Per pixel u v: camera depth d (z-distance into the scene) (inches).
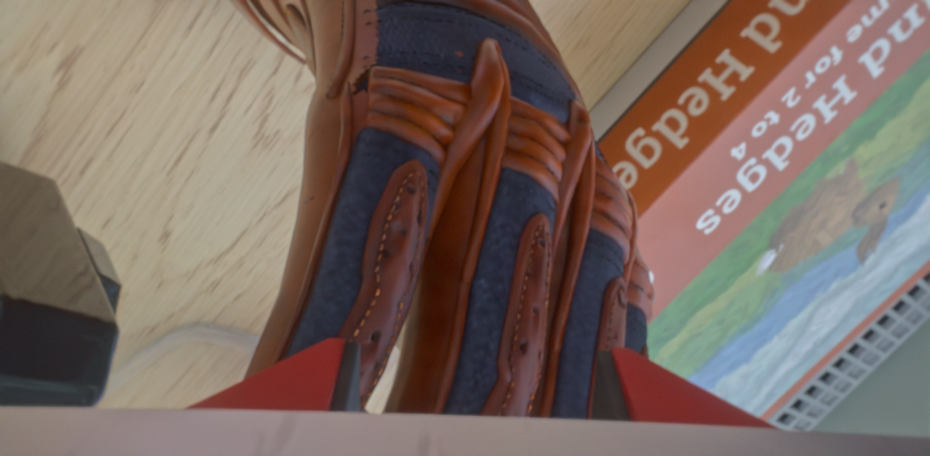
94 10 11.69
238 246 14.87
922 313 29.72
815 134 16.49
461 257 6.81
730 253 17.52
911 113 17.49
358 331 6.07
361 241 6.25
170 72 12.60
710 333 18.95
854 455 3.19
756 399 21.72
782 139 16.12
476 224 6.83
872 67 16.08
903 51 16.21
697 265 17.24
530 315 6.73
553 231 7.43
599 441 3.19
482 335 6.56
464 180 7.04
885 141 17.66
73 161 12.73
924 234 20.60
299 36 9.21
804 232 18.29
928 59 16.70
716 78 15.58
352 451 3.09
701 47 15.93
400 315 6.30
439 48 7.16
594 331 7.40
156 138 13.08
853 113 16.64
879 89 16.56
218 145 13.60
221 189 14.08
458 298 6.64
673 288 17.33
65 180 12.84
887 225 19.63
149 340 15.18
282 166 14.35
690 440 3.21
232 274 15.16
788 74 15.14
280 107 13.71
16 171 11.52
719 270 17.70
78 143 12.61
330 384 4.90
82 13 11.64
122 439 3.12
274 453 3.07
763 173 16.47
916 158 18.54
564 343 7.29
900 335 30.21
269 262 15.37
